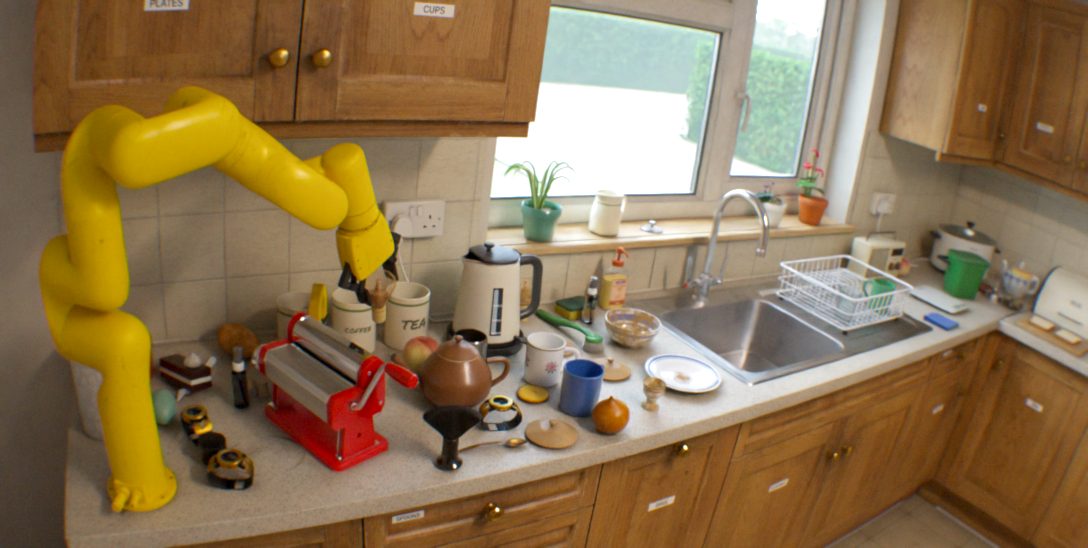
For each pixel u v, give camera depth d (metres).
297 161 0.984
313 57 1.082
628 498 1.505
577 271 1.972
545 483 1.351
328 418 1.103
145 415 0.910
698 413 1.489
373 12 1.133
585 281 1.999
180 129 0.771
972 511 2.494
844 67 2.498
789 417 1.734
